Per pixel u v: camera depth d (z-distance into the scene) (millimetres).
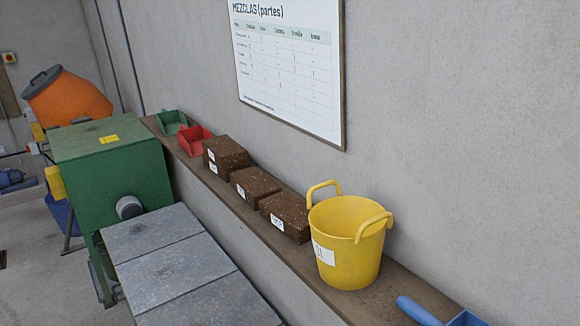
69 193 2308
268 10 1142
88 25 4176
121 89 3613
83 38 4222
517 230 696
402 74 811
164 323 1616
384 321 831
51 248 3300
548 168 621
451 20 686
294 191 1335
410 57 782
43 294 2816
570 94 565
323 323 1463
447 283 875
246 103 1446
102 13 3331
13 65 3972
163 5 1946
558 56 564
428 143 806
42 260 3164
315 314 1499
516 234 700
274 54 1183
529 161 643
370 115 927
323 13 944
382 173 950
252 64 1319
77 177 2303
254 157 1553
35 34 3987
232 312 1646
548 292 681
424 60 756
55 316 2622
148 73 2593
